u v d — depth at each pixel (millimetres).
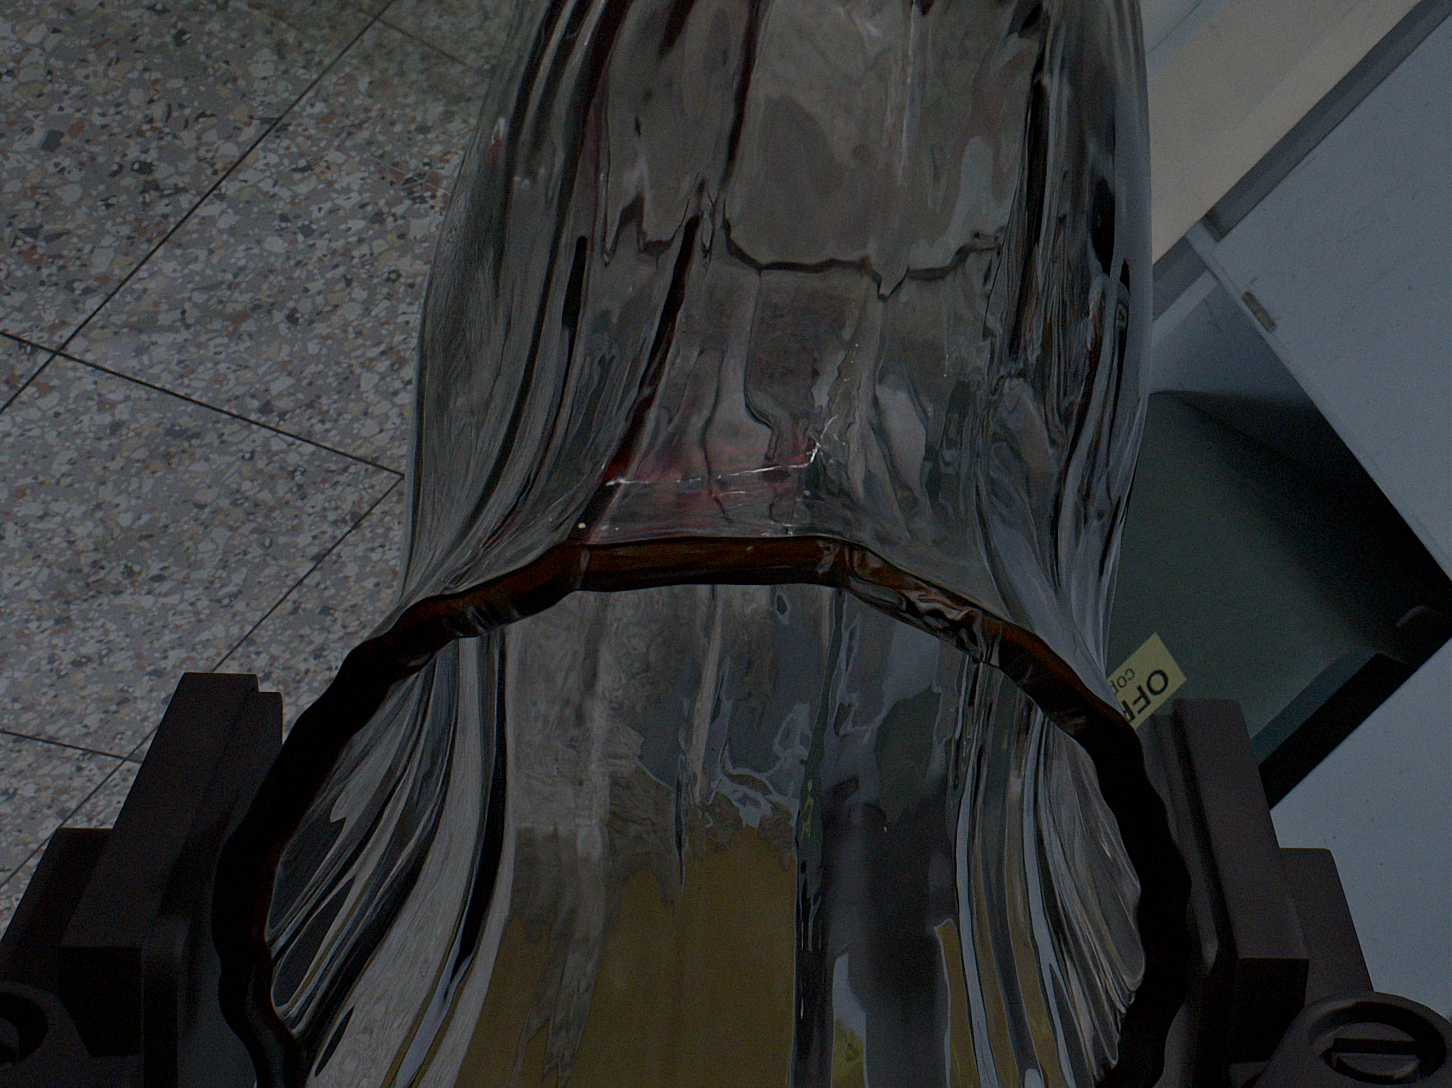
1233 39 691
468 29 1804
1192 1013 202
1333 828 1998
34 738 2001
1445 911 1934
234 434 1918
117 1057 185
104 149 1713
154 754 206
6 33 1625
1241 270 2210
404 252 1896
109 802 2085
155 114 1717
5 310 1750
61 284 1760
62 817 2068
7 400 1795
